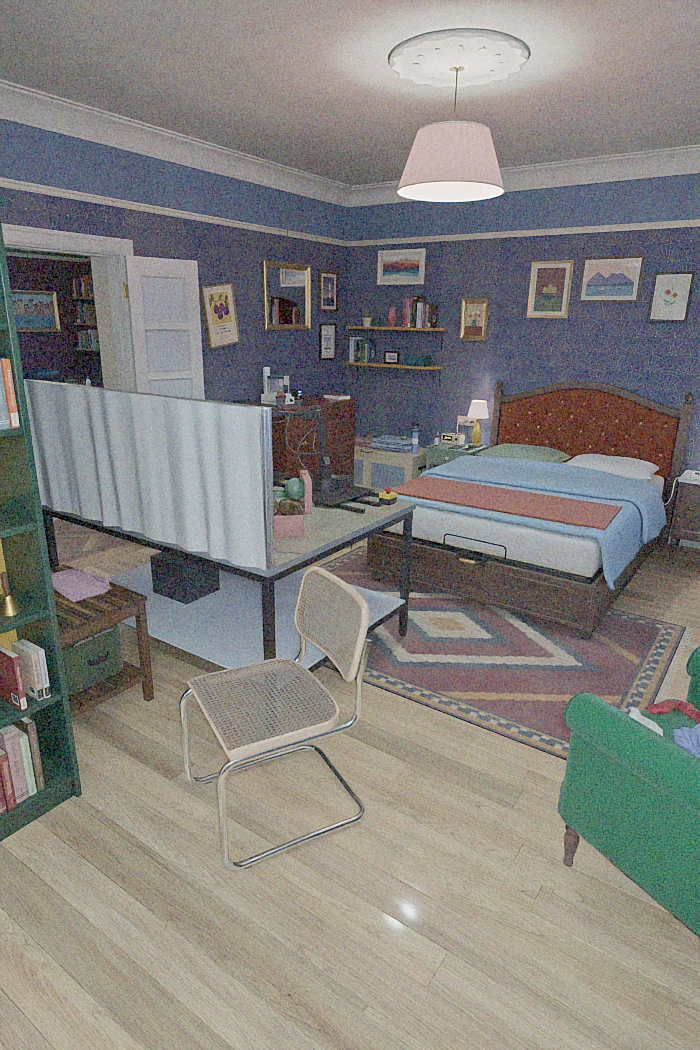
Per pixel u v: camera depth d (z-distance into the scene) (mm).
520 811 2302
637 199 4708
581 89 3334
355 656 2012
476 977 1717
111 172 4074
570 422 5283
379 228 5952
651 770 1664
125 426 2672
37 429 3036
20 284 7997
